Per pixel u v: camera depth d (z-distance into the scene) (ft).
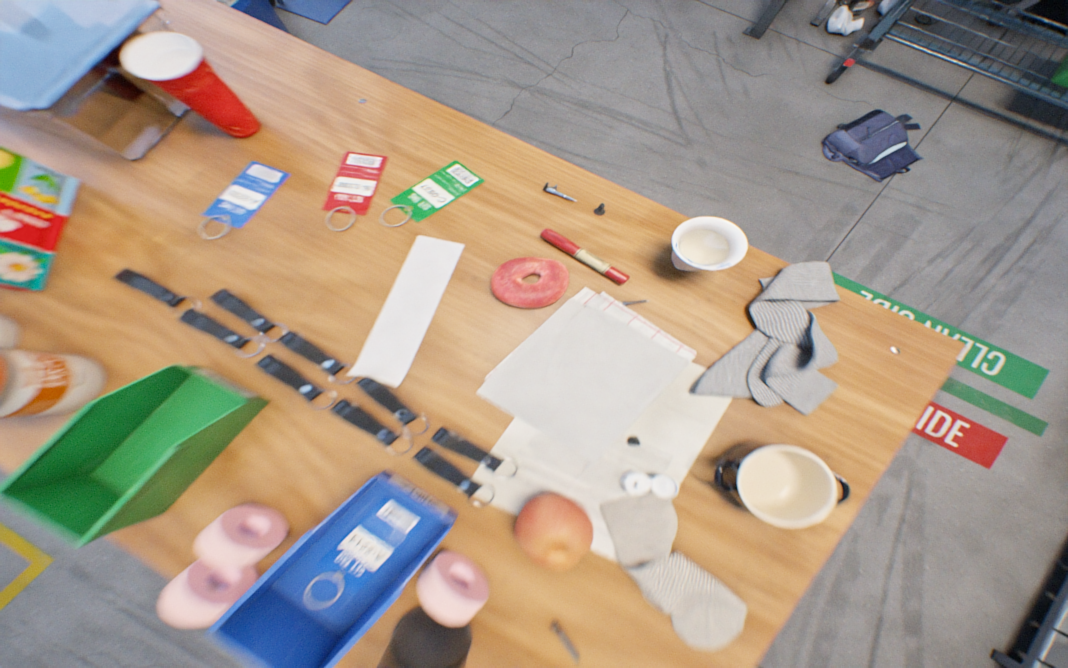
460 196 1.533
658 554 1.208
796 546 1.256
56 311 1.425
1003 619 3.671
